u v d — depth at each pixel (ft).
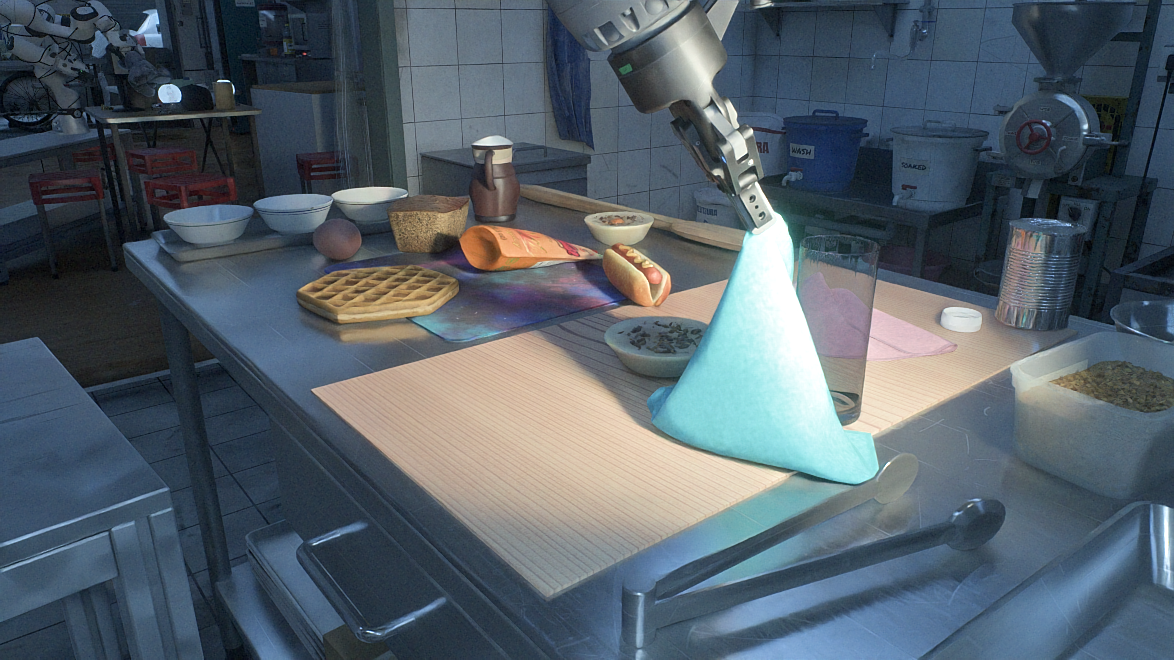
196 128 32.411
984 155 11.021
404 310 3.114
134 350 10.182
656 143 12.766
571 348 2.834
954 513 1.706
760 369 2.072
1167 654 1.460
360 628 1.987
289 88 16.638
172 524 1.893
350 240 3.852
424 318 3.131
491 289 3.473
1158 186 9.530
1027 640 1.399
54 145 13.828
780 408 2.036
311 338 2.958
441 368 2.671
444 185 9.942
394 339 2.946
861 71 12.172
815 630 1.524
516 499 1.931
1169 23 9.115
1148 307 2.730
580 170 10.049
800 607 1.584
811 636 1.509
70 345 10.348
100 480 1.896
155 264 3.885
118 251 14.677
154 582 1.922
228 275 3.710
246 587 4.842
